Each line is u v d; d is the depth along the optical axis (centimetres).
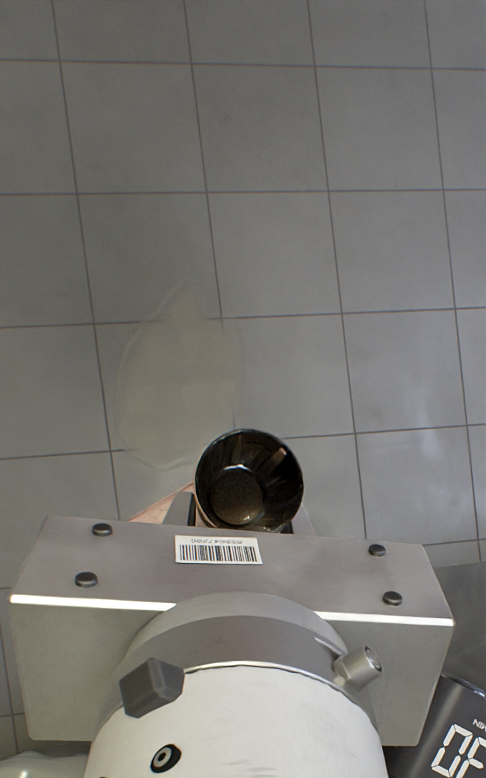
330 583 21.3
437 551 118.1
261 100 110.1
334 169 112.6
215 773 13.0
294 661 16.4
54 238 105.5
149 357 108.5
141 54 106.7
